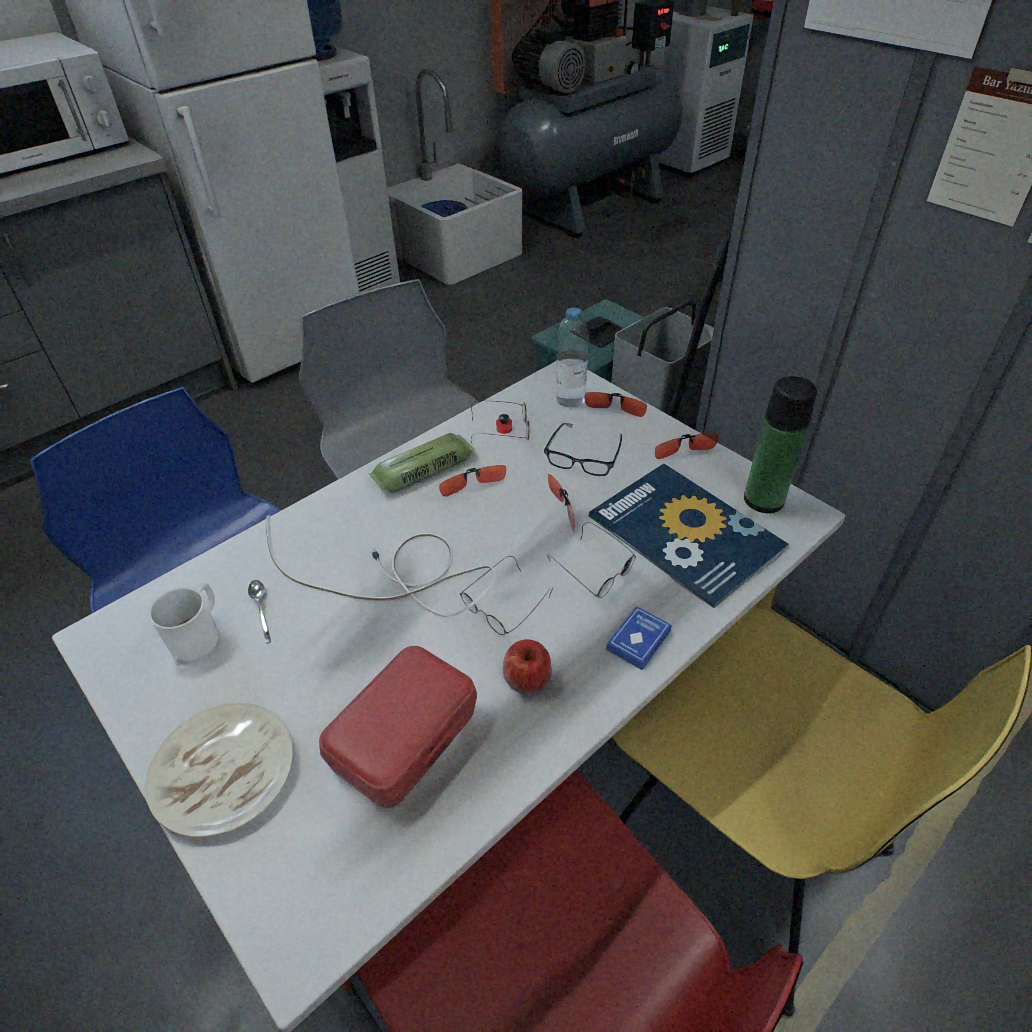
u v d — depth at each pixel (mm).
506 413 1662
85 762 1887
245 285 2750
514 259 3790
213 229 2568
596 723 1118
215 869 978
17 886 1678
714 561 1327
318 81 2554
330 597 1298
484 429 1623
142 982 1539
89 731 1948
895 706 1429
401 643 1227
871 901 1623
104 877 1688
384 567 1345
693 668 1526
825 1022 1469
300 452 2738
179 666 1203
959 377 1440
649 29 3775
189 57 2258
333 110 3021
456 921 1191
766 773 1362
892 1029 1459
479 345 3227
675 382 2211
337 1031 1473
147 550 1730
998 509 1510
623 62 3718
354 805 1035
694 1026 1052
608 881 1225
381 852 990
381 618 1264
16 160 2275
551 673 1181
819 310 1591
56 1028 1485
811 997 1499
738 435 1933
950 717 1302
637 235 3960
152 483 1701
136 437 1636
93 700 1161
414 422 2115
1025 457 1421
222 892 958
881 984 1513
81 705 2004
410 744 1018
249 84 2411
